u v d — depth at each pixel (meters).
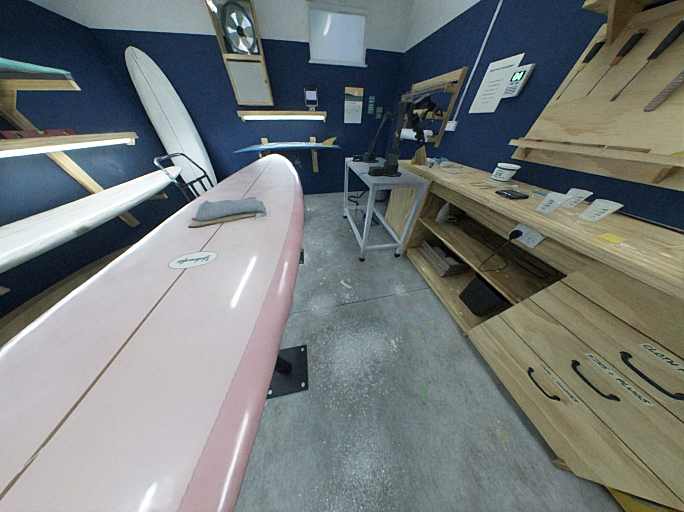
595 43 0.642
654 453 0.414
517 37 0.934
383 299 1.307
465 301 1.146
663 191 0.592
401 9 1.705
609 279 0.460
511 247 1.079
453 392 0.845
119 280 0.291
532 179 0.978
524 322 0.693
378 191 2.626
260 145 2.112
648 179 0.606
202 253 0.358
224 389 0.170
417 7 1.637
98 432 0.138
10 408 0.148
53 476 0.118
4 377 0.169
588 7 0.593
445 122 1.513
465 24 1.209
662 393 0.396
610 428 0.488
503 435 0.718
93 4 1.311
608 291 0.465
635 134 0.618
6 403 0.151
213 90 1.860
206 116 2.011
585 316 0.516
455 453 0.678
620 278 0.441
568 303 0.552
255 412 0.164
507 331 0.768
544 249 0.611
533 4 0.846
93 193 1.314
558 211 0.670
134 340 0.205
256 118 2.098
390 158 1.150
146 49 1.544
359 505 0.577
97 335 0.208
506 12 0.962
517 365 0.739
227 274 0.306
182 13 1.447
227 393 0.168
